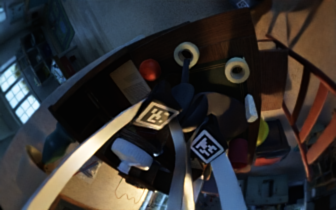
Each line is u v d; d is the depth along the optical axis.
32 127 0.275
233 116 0.324
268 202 1.557
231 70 0.231
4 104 0.720
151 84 0.366
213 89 0.299
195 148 0.073
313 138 0.837
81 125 0.457
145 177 0.728
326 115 0.638
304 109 0.808
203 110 0.085
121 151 0.141
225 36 0.203
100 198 0.486
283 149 0.757
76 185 0.396
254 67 0.218
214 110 0.336
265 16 0.549
